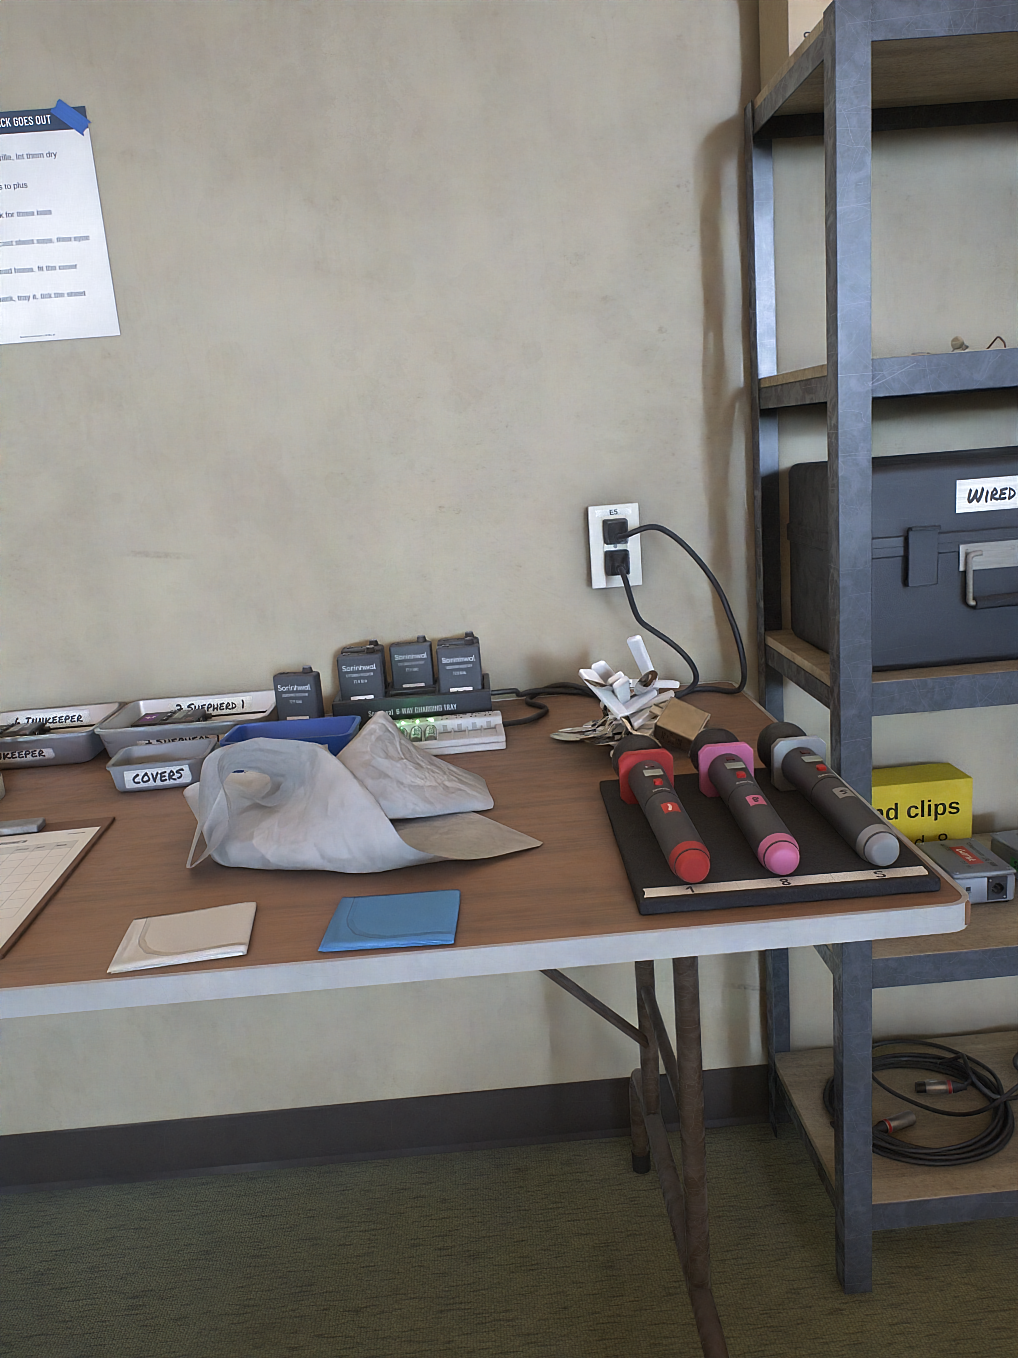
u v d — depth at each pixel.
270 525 1.467
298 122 1.356
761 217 1.393
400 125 1.361
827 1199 1.526
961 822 1.505
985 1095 1.518
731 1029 1.670
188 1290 1.450
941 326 1.445
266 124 1.355
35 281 1.383
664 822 0.882
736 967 1.646
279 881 0.934
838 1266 1.376
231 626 1.495
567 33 1.346
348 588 1.490
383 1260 1.476
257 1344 1.353
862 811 0.865
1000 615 1.212
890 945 1.285
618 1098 1.685
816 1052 1.659
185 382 1.420
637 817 0.988
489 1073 1.669
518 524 1.481
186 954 0.799
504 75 1.354
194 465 1.444
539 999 1.644
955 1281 1.366
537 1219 1.531
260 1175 1.671
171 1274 1.481
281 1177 1.663
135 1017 1.622
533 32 1.344
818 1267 1.405
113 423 1.428
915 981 1.266
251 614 1.493
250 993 0.781
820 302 1.432
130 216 1.372
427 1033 1.649
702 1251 1.108
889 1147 1.407
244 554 1.474
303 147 1.362
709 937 0.787
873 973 1.262
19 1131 1.657
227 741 1.236
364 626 1.503
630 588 1.407
